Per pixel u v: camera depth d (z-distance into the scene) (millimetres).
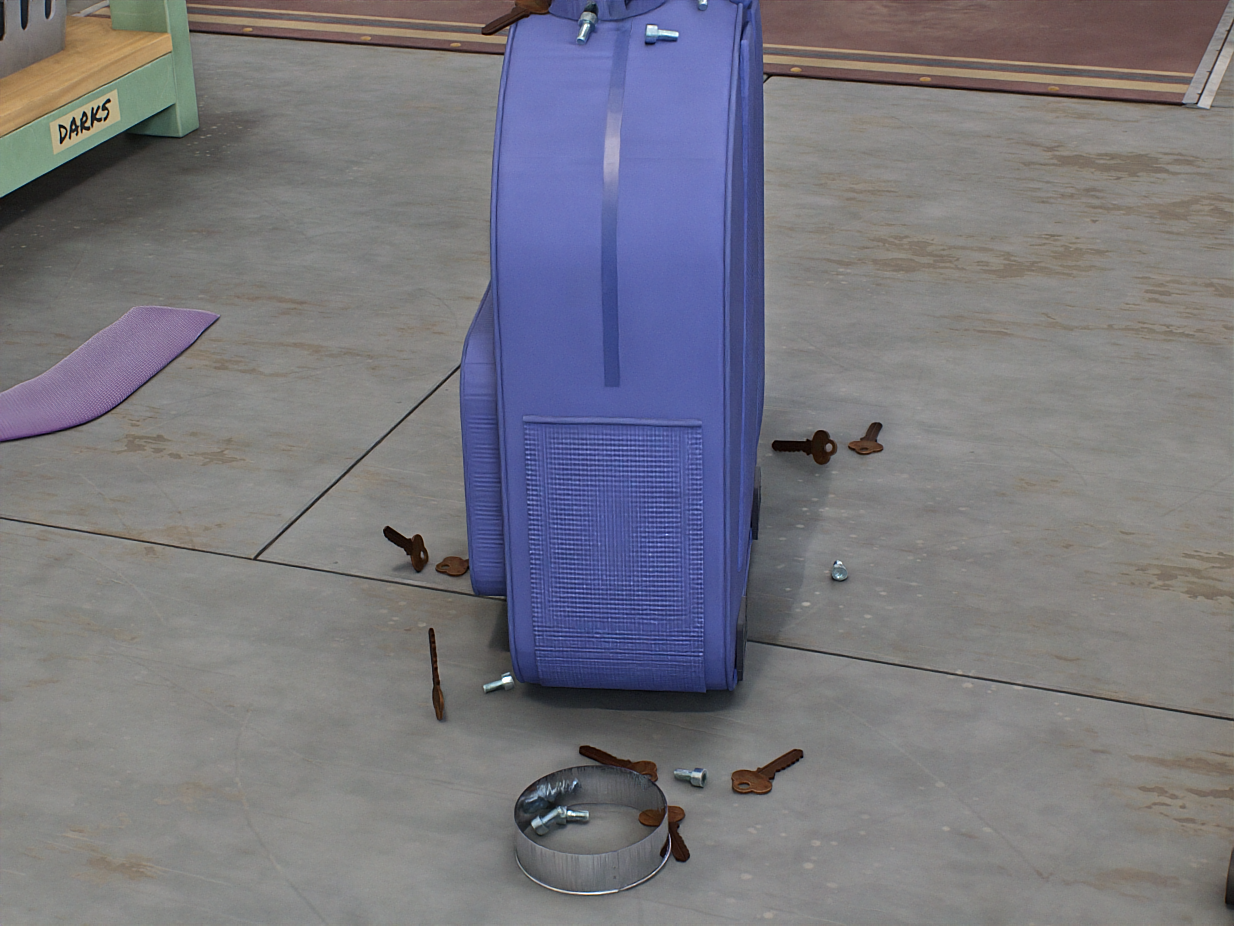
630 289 1164
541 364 1187
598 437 1198
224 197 2170
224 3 2868
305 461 1619
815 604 1405
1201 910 1112
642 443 1196
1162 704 1288
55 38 2233
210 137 2352
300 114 2419
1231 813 1186
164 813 1216
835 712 1289
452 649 1368
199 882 1158
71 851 1186
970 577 1431
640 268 1159
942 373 1730
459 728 1286
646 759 1250
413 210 2118
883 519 1509
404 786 1233
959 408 1670
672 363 1178
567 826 1194
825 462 1584
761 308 1388
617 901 1133
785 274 1935
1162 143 2238
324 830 1197
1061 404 1671
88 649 1381
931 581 1428
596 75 1182
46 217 2132
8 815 1219
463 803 1216
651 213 1154
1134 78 2434
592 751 1255
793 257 1973
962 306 1855
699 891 1138
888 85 2454
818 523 1506
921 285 1902
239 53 2657
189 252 2031
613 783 1202
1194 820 1182
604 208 1156
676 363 1178
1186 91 2383
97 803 1227
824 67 2511
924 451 1604
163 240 2062
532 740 1272
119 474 1609
